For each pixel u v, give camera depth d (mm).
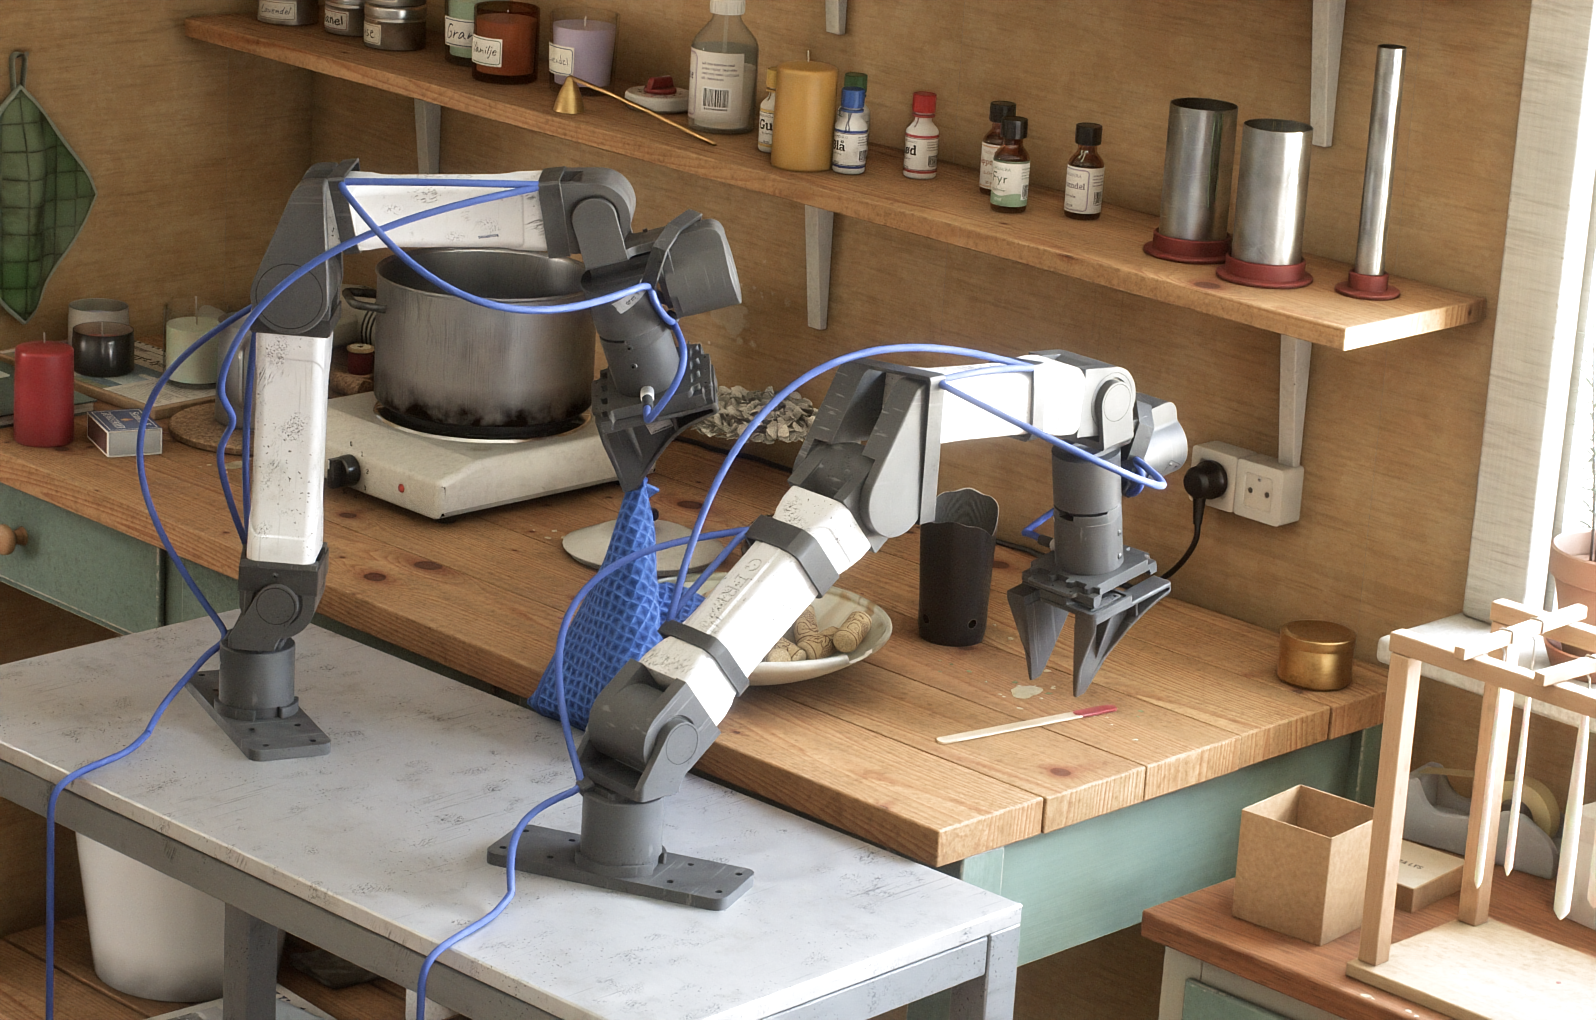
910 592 3750
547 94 4117
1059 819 3273
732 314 4168
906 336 3998
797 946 3002
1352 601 3660
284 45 4291
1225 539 3753
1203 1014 3304
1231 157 3556
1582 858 3319
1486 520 3501
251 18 4427
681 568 3127
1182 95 3700
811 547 3131
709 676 3087
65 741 3320
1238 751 3427
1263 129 3512
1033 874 3298
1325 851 3230
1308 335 3390
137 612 3930
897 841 3204
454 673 3601
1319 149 3601
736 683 3111
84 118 4374
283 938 4448
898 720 3410
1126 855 3382
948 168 3886
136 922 4344
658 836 3097
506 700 3571
